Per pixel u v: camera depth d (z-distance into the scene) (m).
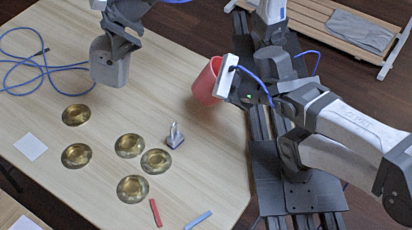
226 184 0.964
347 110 0.679
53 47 1.237
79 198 0.942
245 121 1.073
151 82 1.154
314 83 0.751
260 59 0.760
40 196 1.724
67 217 1.668
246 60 1.142
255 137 0.995
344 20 2.252
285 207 0.880
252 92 0.828
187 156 1.009
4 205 0.888
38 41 1.253
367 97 2.049
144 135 1.046
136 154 1.011
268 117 1.081
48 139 1.039
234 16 1.263
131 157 1.006
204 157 1.008
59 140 1.037
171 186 0.960
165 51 1.228
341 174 0.735
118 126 1.063
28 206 1.697
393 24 2.377
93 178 0.973
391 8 2.463
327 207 0.880
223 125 1.066
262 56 0.764
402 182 0.579
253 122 1.022
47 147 1.023
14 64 1.195
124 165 0.994
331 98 0.706
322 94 0.723
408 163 0.572
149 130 1.056
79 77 1.165
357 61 2.198
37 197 1.721
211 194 0.948
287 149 0.819
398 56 2.221
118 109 1.096
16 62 1.190
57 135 1.046
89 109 1.094
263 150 0.966
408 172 0.571
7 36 1.266
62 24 1.300
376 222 1.658
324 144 0.766
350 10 2.334
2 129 1.057
